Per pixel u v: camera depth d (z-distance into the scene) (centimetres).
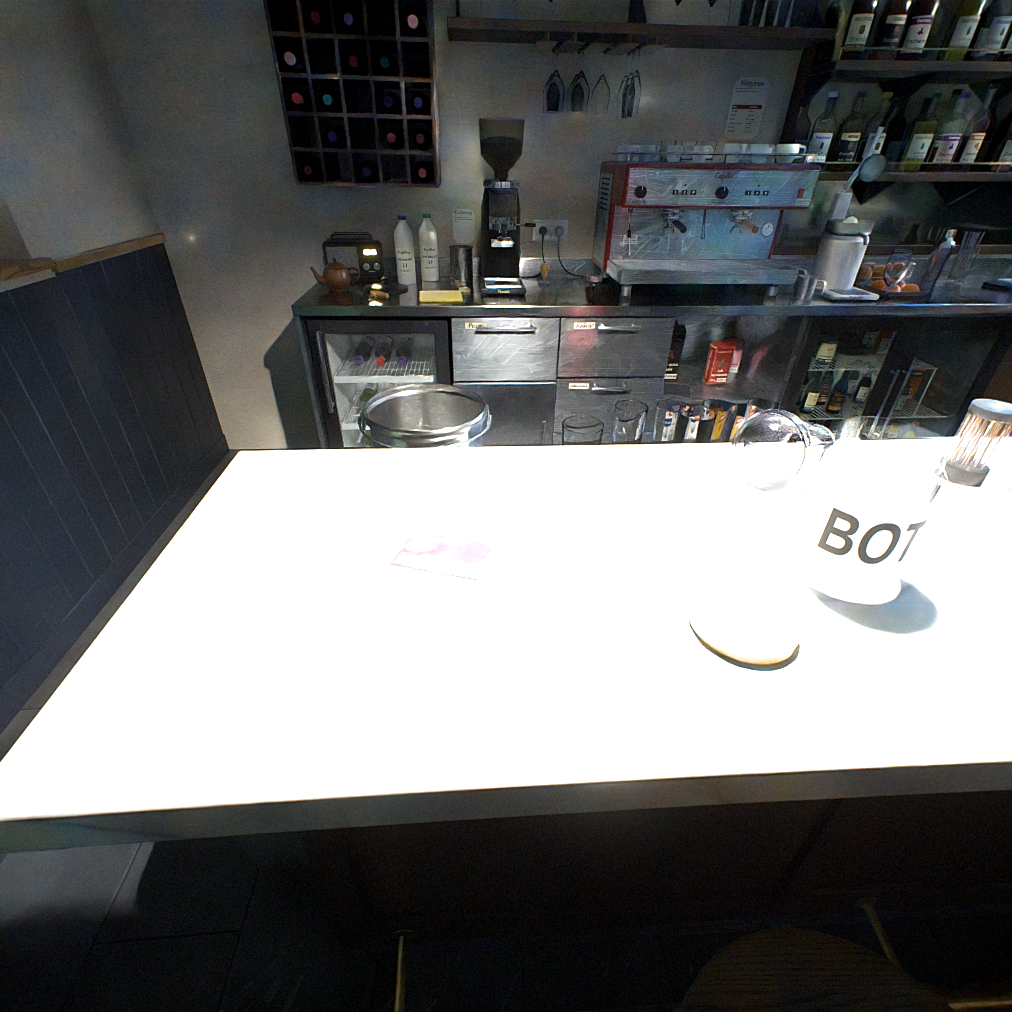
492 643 40.5
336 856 83.1
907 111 233.7
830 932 117.5
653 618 43.0
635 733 34.4
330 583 45.8
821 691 37.4
